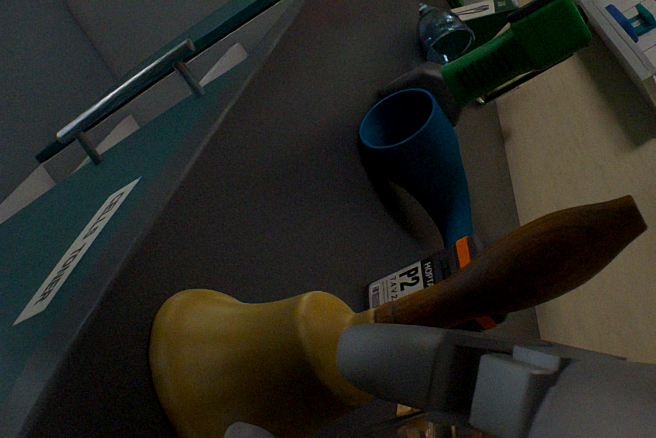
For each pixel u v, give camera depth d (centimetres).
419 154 47.7
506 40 60.2
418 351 16.7
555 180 92.5
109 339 18.5
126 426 16.7
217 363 19.8
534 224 20.1
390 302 21.3
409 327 17.8
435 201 51.3
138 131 56.5
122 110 113.5
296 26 51.2
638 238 71.7
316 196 38.9
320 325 20.5
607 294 66.6
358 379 17.1
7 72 132.3
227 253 27.6
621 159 87.6
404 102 52.2
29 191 110.5
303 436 20.4
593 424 8.8
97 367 17.3
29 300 28.5
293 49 48.1
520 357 15.3
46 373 15.8
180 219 25.9
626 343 58.8
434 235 54.2
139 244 22.7
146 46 170.5
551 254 19.2
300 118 42.9
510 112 120.3
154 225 24.1
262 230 31.4
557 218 19.9
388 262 42.9
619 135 93.2
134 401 17.7
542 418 10.1
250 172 33.4
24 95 134.6
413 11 99.3
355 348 17.5
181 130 44.2
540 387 13.8
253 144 35.3
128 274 21.2
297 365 19.5
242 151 33.8
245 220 30.5
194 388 19.2
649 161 83.5
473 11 101.9
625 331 60.3
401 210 50.5
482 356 15.7
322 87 49.5
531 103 118.7
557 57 58.5
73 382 16.0
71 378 16.0
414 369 16.5
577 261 19.1
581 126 101.6
